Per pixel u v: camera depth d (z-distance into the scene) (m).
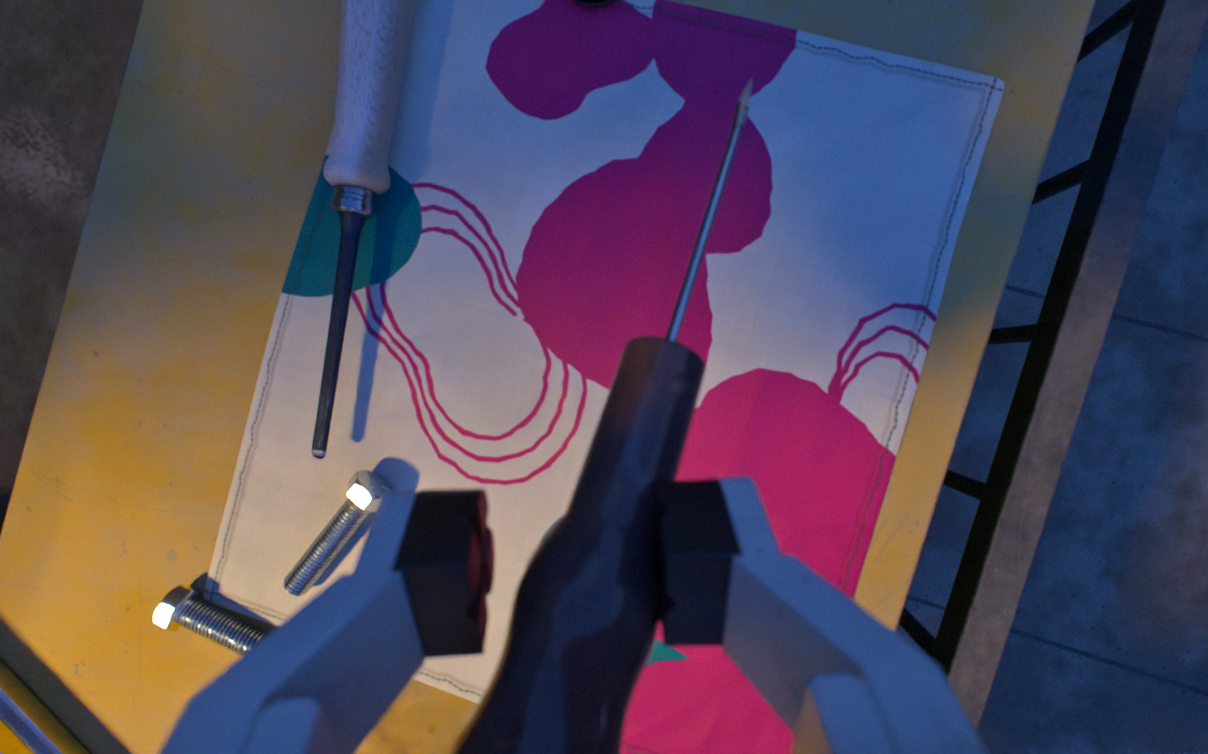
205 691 0.064
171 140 0.312
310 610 0.073
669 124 0.283
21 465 0.321
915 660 0.064
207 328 0.309
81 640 0.317
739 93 0.279
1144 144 0.351
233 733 0.060
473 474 0.293
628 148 0.285
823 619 0.069
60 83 1.353
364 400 0.299
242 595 0.306
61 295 1.353
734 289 0.279
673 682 0.282
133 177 0.314
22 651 0.321
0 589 0.323
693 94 0.282
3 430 1.369
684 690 0.281
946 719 0.059
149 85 0.313
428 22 0.296
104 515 0.316
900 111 0.271
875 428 0.272
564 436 0.288
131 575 0.314
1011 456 0.366
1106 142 0.365
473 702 0.294
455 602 0.082
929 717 0.059
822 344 0.275
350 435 0.300
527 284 0.290
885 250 0.272
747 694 0.278
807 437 0.276
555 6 0.289
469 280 0.293
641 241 0.284
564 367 0.288
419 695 0.297
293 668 0.066
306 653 0.067
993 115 0.267
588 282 0.286
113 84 1.339
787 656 0.074
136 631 0.314
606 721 0.082
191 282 0.310
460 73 0.294
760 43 0.278
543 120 0.289
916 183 0.270
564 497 0.288
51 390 0.319
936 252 0.270
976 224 0.269
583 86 0.287
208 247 0.309
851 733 0.058
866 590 0.274
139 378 0.314
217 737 0.060
